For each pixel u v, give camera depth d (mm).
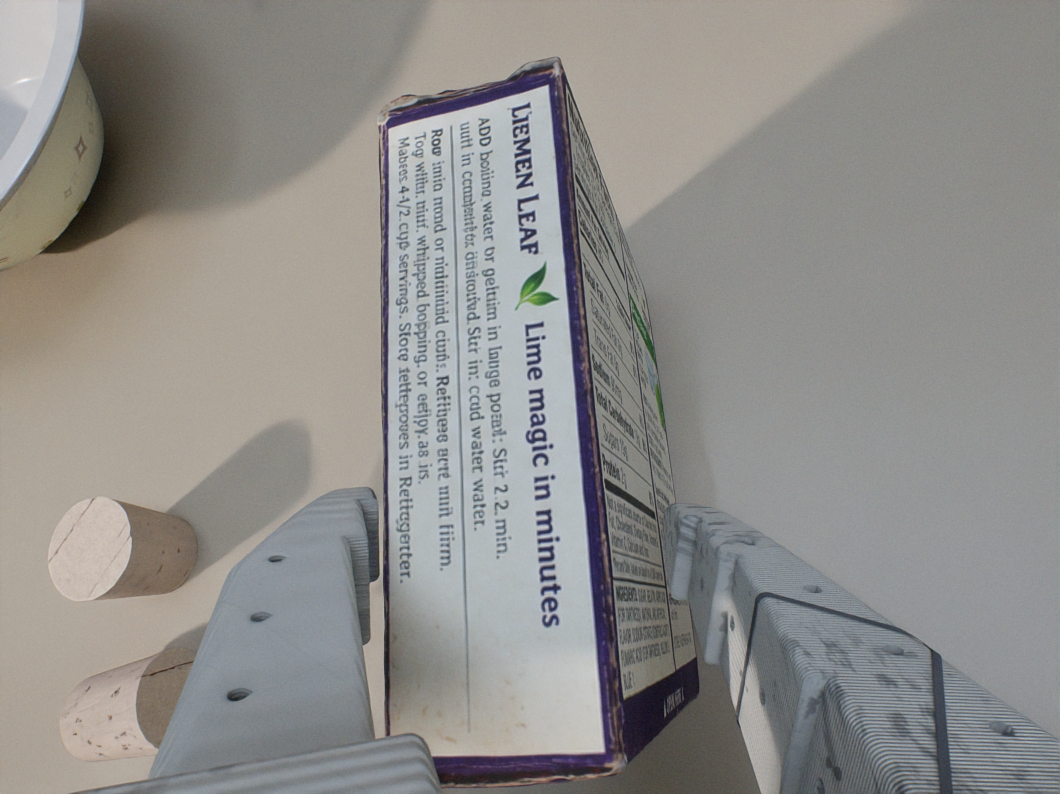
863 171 157
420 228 98
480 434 87
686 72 176
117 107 231
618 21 186
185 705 54
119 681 154
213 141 215
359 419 176
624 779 139
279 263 196
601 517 81
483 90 103
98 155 209
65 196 199
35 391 209
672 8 182
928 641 131
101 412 200
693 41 178
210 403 190
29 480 200
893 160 156
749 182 164
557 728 76
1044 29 154
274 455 180
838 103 163
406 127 103
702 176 168
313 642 61
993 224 147
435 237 97
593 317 93
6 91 230
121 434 196
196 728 51
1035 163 148
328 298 188
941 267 147
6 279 224
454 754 78
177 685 159
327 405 180
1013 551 131
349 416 177
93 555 160
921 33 162
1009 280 143
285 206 200
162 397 195
